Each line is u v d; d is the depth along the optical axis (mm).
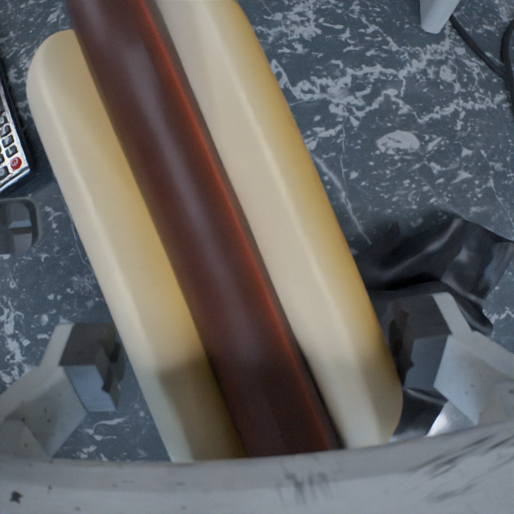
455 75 308
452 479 58
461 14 308
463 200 306
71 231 319
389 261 281
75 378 99
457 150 307
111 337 109
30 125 322
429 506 55
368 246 288
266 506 58
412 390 299
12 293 321
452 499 55
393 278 278
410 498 57
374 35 311
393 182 309
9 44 325
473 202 306
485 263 280
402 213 308
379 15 311
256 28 315
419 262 277
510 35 299
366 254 284
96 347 101
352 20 312
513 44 305
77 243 319
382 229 309
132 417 315
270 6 315
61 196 320
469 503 54
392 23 310
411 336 98
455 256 287
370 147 310
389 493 58
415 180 308
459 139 307
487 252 274
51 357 98
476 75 307
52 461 67
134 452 315
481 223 306
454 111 307
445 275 299
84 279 318
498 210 305
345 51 312
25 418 87
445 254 288
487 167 306
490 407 81
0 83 303
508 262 278
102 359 101
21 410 86
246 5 316
